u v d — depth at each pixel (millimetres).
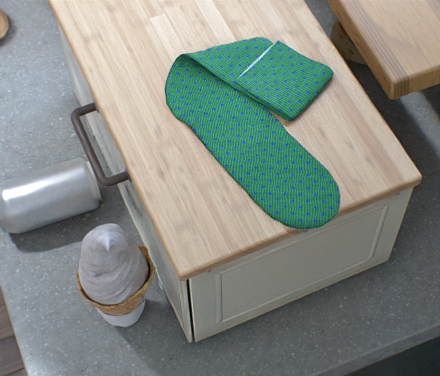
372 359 1002
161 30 960
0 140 1125
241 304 941
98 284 883
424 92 1170
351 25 940
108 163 1078
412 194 1086
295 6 980
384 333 988
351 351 977
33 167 1104
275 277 921
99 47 947
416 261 1037
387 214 915
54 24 1230
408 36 918
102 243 846
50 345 979
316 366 967
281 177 857
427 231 1058
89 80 924
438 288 1018
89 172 1027
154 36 956
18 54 1201
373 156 874
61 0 983
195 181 857
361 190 853
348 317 998
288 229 830
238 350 977
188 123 891
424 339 1021
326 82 915
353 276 1026
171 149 877
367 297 1012
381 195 854
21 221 1010
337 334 987
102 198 1080
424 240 1052
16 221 1007
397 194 881
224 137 882
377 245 975
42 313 999
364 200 849
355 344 981
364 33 921
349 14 937
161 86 919
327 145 881
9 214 1003
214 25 965
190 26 964
